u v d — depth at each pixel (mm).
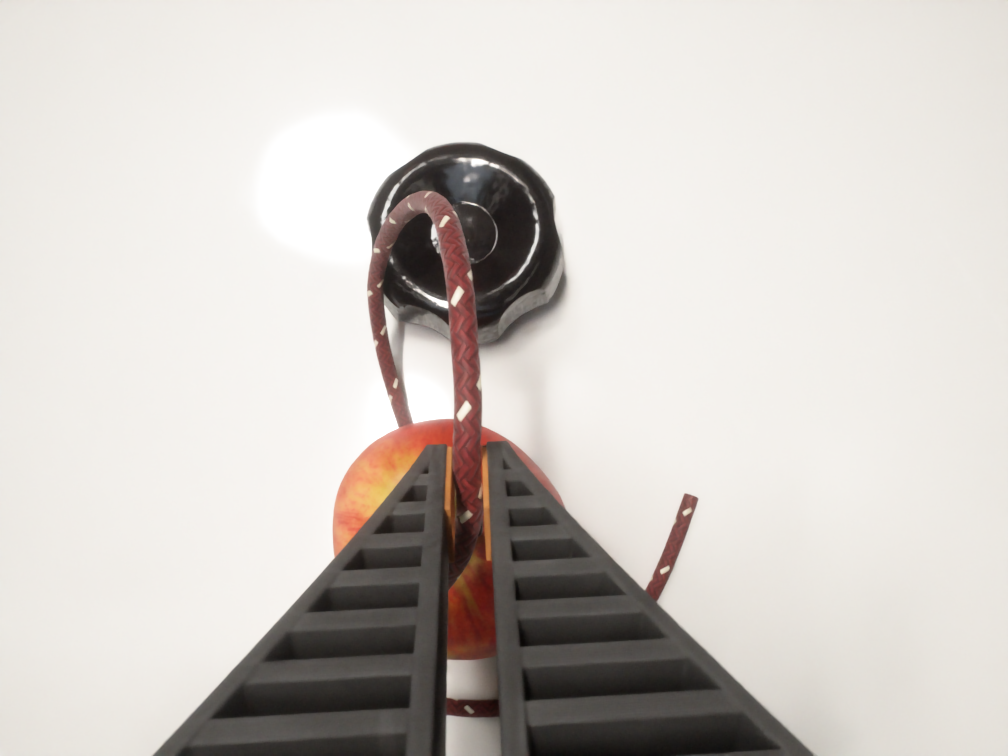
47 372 275
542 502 128
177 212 288
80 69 301
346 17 306
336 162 292
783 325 277
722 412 270
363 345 276
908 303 278
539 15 305
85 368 275
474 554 198
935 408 270
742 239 284
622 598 106
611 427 269
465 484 140
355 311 279
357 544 119
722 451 267
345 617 104
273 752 88
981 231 284
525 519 128
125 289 282
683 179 290
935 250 283
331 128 295
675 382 273
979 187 288
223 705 92
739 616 255
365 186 290
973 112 295
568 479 265
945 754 246
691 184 289
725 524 262
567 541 120
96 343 277
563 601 106
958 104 295
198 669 253
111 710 250
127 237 286
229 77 300
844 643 253
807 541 260
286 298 280
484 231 252
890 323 277
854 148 292
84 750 248
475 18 305
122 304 280
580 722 88
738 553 260
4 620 257
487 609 196
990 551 259
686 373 273
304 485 266
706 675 93
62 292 281
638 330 277
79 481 266
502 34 304
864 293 279
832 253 283
